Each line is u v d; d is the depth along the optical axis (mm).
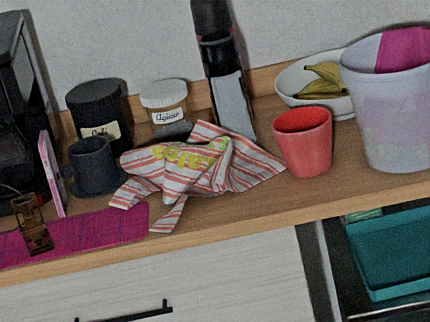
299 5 2485
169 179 2172
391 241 2453
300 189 2153
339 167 2195
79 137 2433
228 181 2188
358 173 2159
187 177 2176
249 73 2528
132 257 2119
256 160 2275
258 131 2402
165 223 2132
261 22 2497
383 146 2121
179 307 2189
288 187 2169
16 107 2205
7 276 2124
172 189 2172
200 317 2200
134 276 2158
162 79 2540
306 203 2104
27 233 2209
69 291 2165
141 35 2497
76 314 2186
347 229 2500
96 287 2164
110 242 2126
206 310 2194
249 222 2100
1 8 2460
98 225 2191
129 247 2110
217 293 2180
